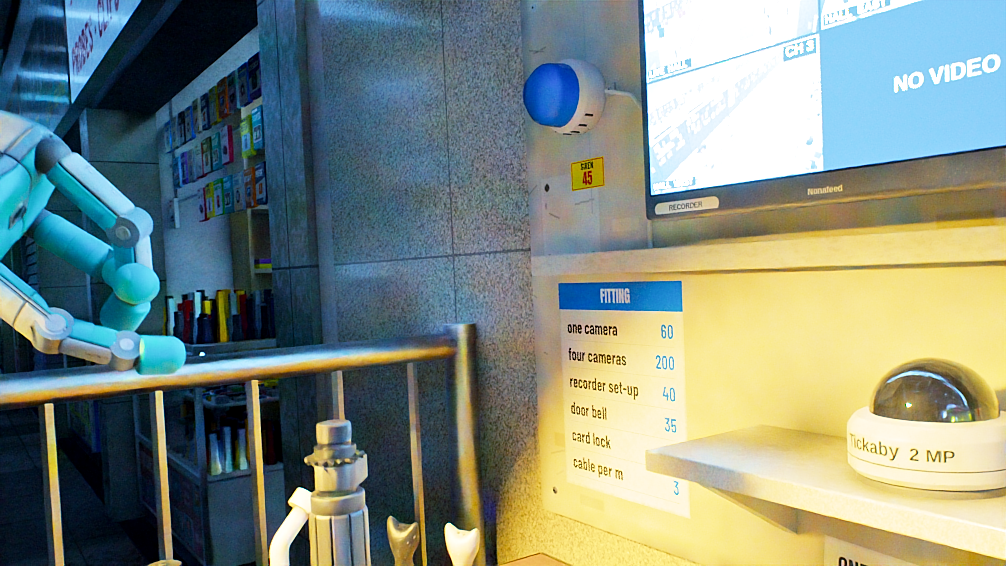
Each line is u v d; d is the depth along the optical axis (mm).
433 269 1316
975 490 514
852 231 689
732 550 817
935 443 511
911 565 663
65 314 410
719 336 814
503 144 1134
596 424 977
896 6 573
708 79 715
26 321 401
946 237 609
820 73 625
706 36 714
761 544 787
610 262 916
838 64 612
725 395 812
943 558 641
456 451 1169
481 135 1178
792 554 758
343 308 1622
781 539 767
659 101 765
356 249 1555
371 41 1450
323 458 371
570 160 988
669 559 916
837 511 542
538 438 1107
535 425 1111
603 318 955
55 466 884
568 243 1001
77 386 885
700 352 836
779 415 760
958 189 562
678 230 850
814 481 570
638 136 890
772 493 585
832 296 708
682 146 744
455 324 1170
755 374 780
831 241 687
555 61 1000
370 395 1542
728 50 695
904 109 573
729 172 702
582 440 1001
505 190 1137
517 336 1134
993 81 524
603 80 925
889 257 646
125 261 432
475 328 1222
